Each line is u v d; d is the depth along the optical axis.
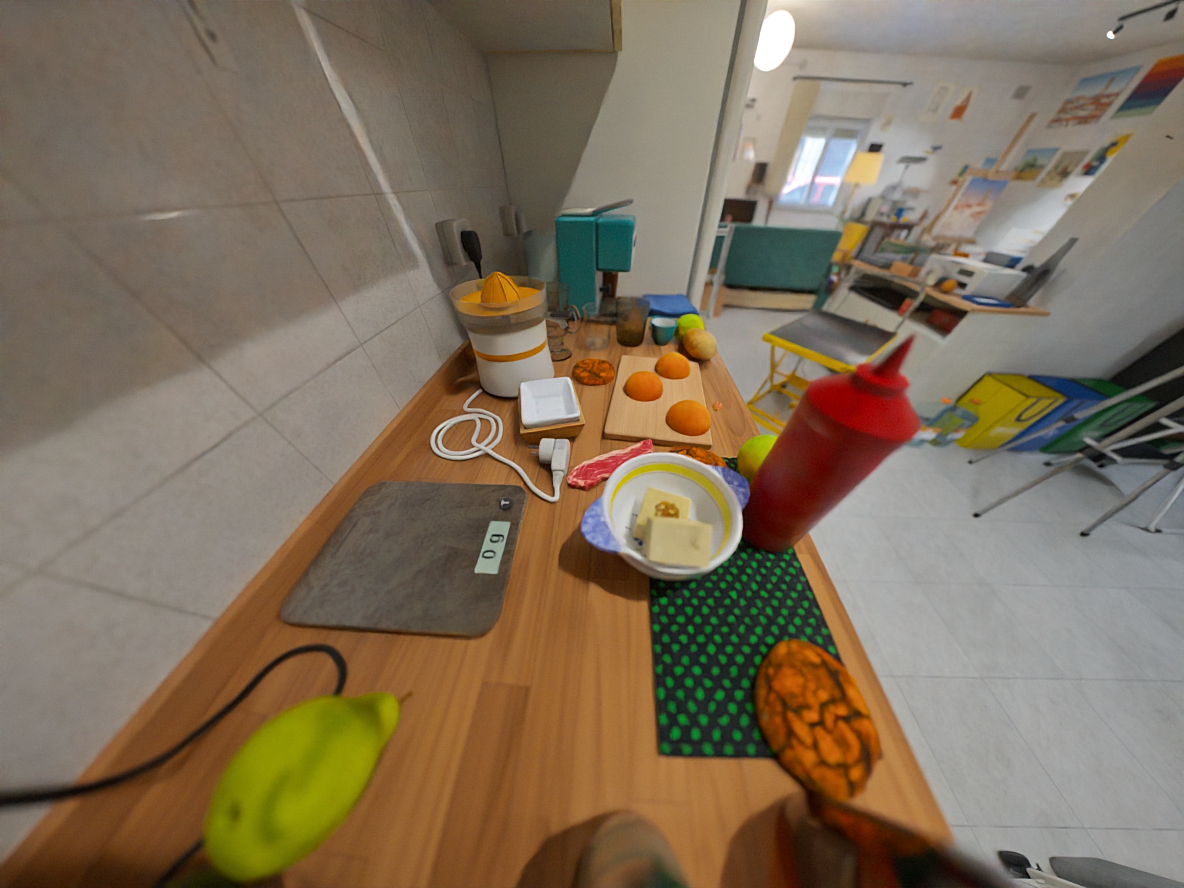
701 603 0.275
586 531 0.256
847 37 3.292
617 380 0.545
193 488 0.209
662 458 0.328
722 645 0.249
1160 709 0.829
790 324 1.514
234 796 0.124
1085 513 1.379
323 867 0.161
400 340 0.427
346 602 0.256
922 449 1.723
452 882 0.159
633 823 0.155
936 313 1.658
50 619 0.150
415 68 0.409
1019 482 1.531
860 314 2.053
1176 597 1.075
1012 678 0.897
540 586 0.290
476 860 0.165
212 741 0.198
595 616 0.270
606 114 0.671
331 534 0.314
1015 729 0.806
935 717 0.832
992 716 0.829
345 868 0.161
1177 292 1.268
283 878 0.157
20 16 0.132
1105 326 1.405
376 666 0.236
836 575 1.160
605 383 0.560
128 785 0.170
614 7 0.438
